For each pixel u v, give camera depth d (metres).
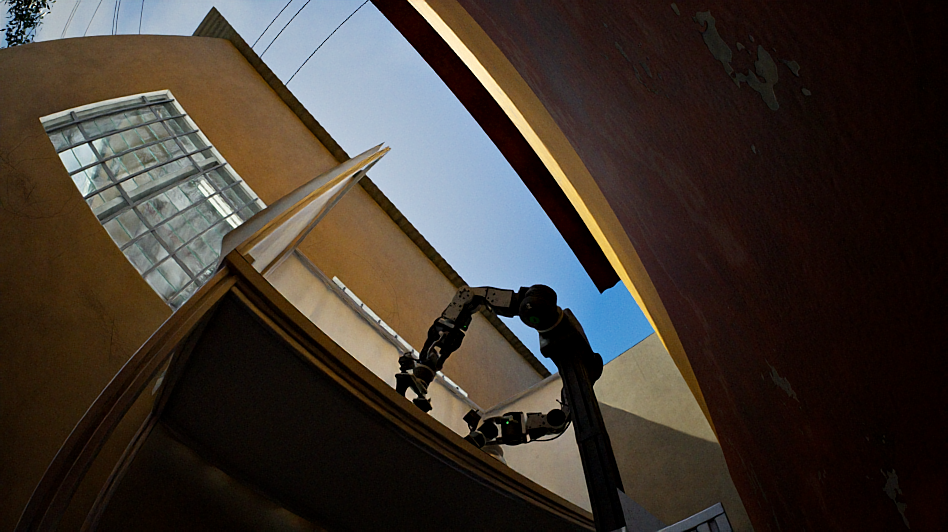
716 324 0.291
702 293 0.286
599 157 0.371
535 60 0.305
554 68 0.267
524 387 3.251
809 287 0.096
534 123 1.006
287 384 0.569
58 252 0.548
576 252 2.957
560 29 0.181
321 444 0.666
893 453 0.053
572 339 0.929
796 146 0.067
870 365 0.066
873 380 0.065
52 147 0.553
